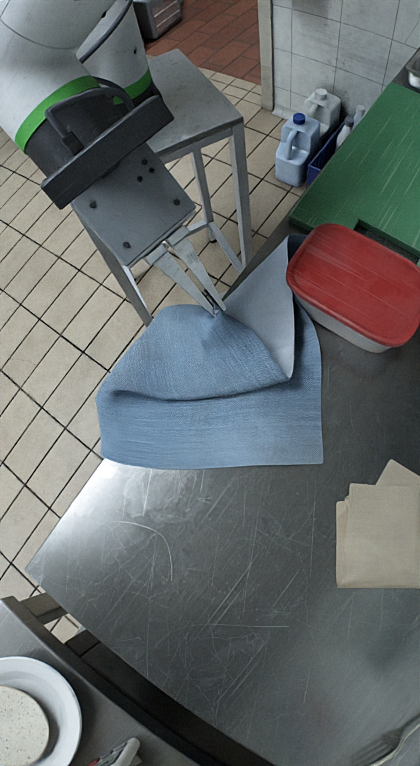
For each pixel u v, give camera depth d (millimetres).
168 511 477
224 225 1612
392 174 575
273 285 512
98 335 1523
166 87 794
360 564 410
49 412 1450
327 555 439
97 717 402
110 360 1485
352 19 1173
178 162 1757
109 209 398
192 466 488
